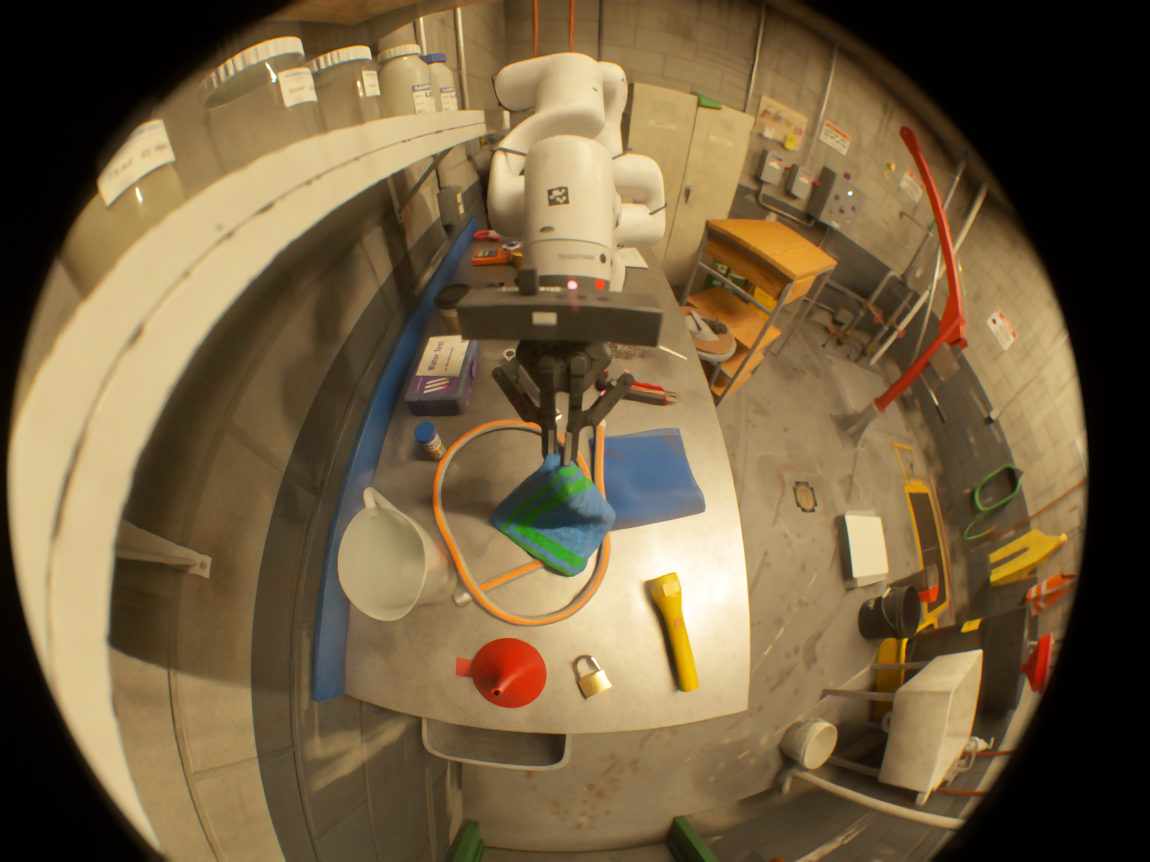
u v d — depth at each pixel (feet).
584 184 0.519
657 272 2.732
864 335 7.112
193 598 0.504
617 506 1.601
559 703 1.250
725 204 4.207
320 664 1.078
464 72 1.209
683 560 1.537
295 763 0.696
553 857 2.205
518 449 1.818
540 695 1.268
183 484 0.514
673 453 1.774
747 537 4.507
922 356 2.670
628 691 1.265
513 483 1.729
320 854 0.431
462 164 2.286
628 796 2.850
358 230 1.191
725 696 1.209
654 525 1.621
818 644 3.602
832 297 6.369
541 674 1.260
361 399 1.625
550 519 1.503
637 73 2.259
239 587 0.735
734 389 5.561
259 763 0.499
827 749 2.232
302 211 0.225
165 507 0.435
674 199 4.427
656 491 1.670
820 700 3.130
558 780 3.033
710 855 1.446
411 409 1.859
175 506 0.477
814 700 3.157
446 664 1.325
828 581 4.063
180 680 0.336
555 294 0.543
